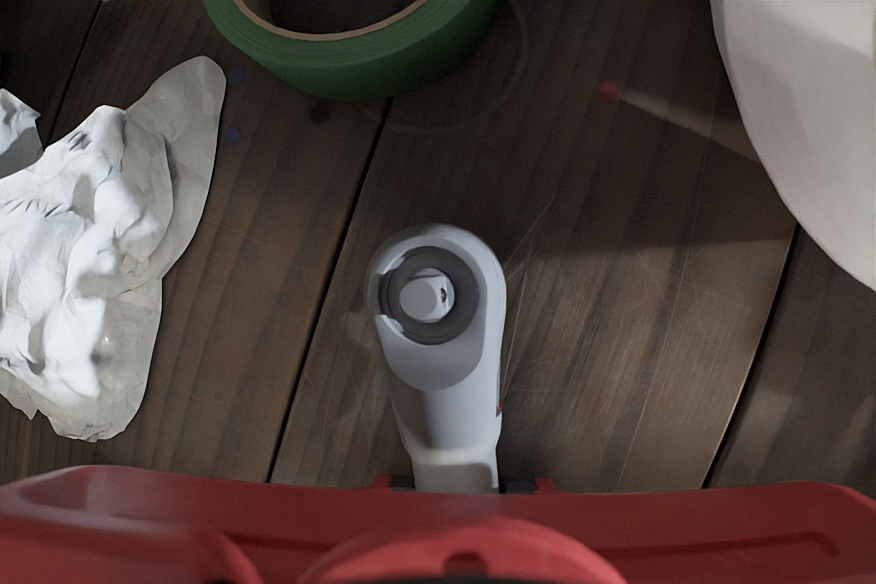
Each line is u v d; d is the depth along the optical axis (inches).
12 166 7.80
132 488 4.98
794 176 5.16
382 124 7.97
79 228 7.64
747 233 7.20
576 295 7.56
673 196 7.33
